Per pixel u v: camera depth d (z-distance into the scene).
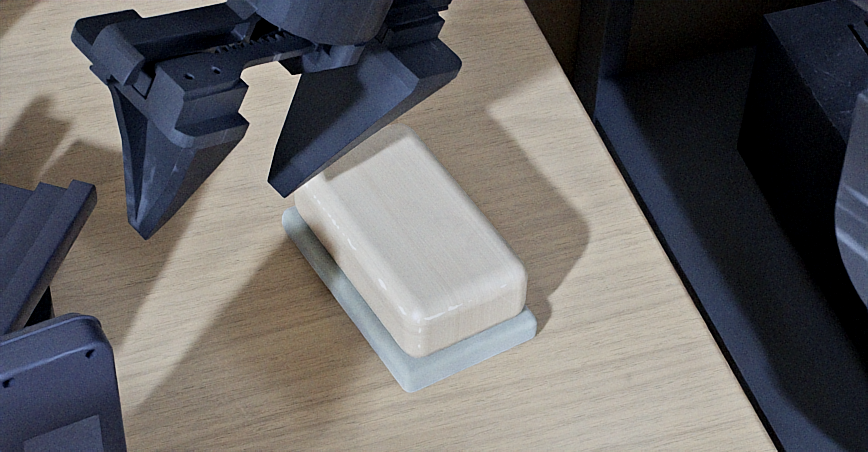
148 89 0.637
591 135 0.881
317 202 0.796
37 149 0.861
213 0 0.929
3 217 0.769
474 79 0.902
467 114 0.887
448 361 0.780
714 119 1.314
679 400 0.786
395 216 0.786
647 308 0.816
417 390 0.780
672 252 1.236
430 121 0.883
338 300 0.806
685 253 1.235
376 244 0.776
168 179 0.689
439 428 0.771
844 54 1.177
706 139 1.302
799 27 1.191
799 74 1.167
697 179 1.277
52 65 0.896
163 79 0.631
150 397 0.775
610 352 0.800
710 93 1.331
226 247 0.828
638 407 0.782
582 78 1.312
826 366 1.180
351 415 0.774
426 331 0.761
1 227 0.766
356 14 0.660
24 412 0.646
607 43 1.315
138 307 0.805
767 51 1.203
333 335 0.800
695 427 0.777
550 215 0.848
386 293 0.766
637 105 1.320
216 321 0.802
